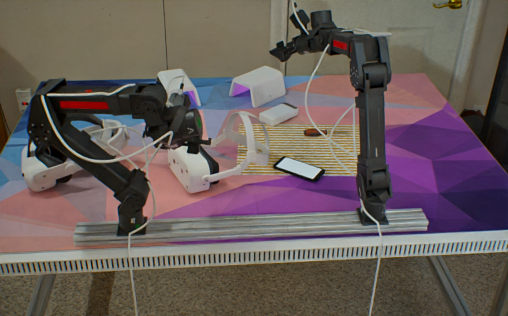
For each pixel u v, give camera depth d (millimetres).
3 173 1684
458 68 2908
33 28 2682
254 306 2274
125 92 1230
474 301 2315
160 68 2825
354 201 1594
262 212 1544
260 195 1611
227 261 1428
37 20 2663
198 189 1585
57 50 2745
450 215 1546
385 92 2196
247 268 2458
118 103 1219
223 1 2668
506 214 1554
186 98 1348
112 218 1512
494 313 1725
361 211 1473
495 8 2764
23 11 2638
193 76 2858
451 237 1473
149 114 1222
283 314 2241
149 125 1236
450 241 1459
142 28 2713
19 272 1392
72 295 2309
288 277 2415
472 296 2339
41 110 1223
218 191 1624
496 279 2425
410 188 1652
